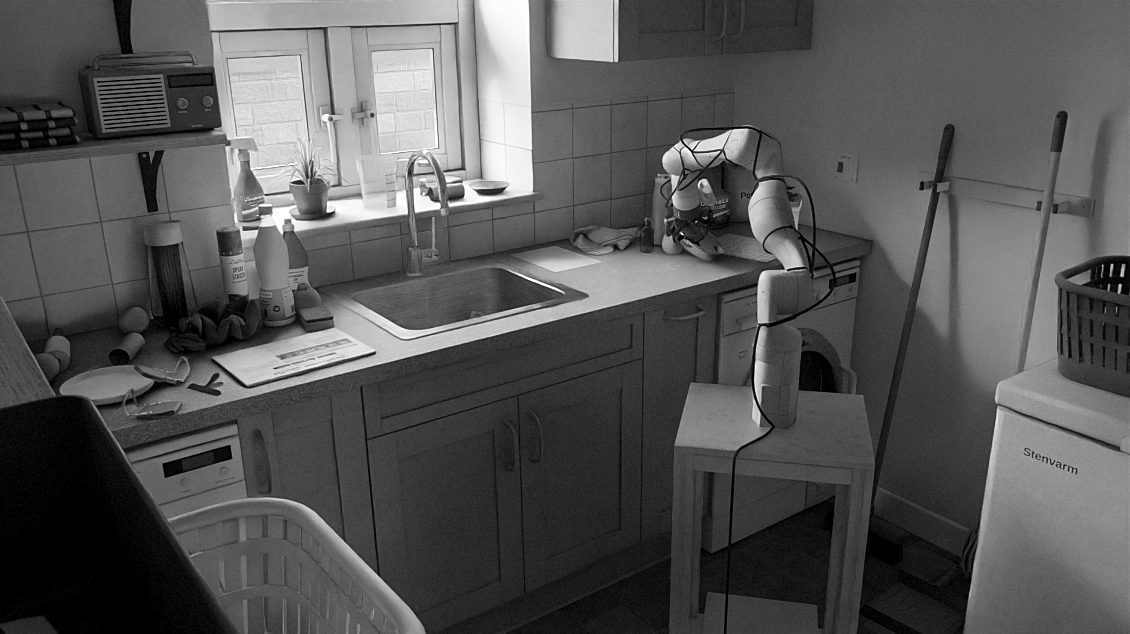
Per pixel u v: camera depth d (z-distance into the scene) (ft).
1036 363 8.434
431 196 9.107
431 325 8.611
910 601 8.769
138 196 7.242
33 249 6.912
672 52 8.593
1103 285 7.042
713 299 8.584
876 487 9.432
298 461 6.548
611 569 9.051
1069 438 6.287
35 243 6.909
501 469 7.624
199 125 6.765
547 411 7.753
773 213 6.549
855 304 9.803
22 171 6.739
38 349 6.909
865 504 6.098
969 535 8.881
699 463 6.273
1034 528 6.631
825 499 10.449
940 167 8.659
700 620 7.790
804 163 10.085
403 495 7.151
